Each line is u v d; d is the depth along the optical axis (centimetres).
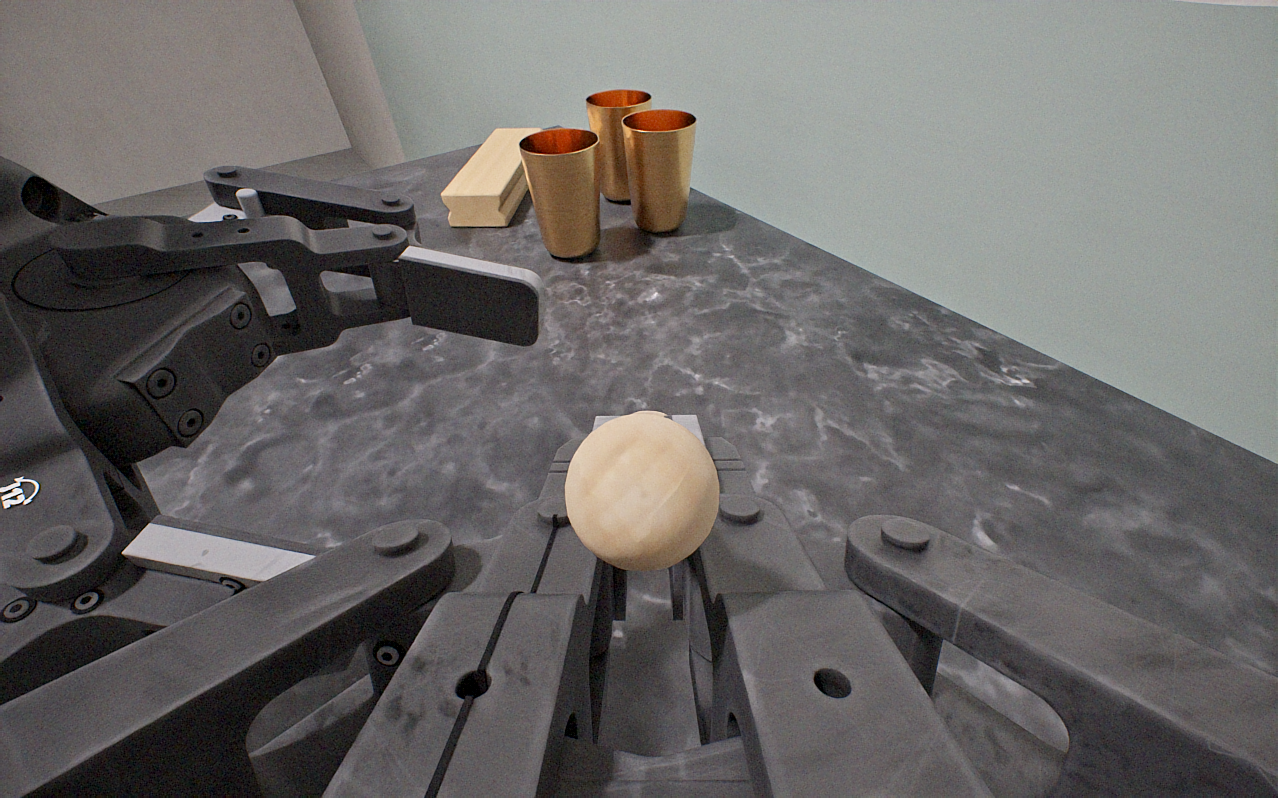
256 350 12.4
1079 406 37.3
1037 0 36.2
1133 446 34.5
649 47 70.0
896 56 45.2
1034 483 32.6
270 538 7.8
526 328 14.4
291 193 14.6
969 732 5.7
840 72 49.9
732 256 54.7
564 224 51.2
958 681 24.6
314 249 12.8
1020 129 40.1
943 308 46.6
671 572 8.1
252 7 278.4
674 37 65.5
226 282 11.8
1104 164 36.9
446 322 14.7
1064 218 40.2
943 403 38.0
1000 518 30.9
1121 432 35.4
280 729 24.2
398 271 13.8
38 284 10.8
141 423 10.0
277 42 291.8
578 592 5.2
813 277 51.1
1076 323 42.6
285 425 38.7
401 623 5.6
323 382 42.1
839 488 32.9
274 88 301.9
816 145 55.4
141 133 280.7
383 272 13.9
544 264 54.9
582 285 51.6
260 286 53.6
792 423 37.1
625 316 47.4
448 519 32.2
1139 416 36.4
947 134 44.5
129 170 286.1
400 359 44.0
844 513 31.5
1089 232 39.3
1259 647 25.2
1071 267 41.2
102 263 10.8
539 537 6.1
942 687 6.3
